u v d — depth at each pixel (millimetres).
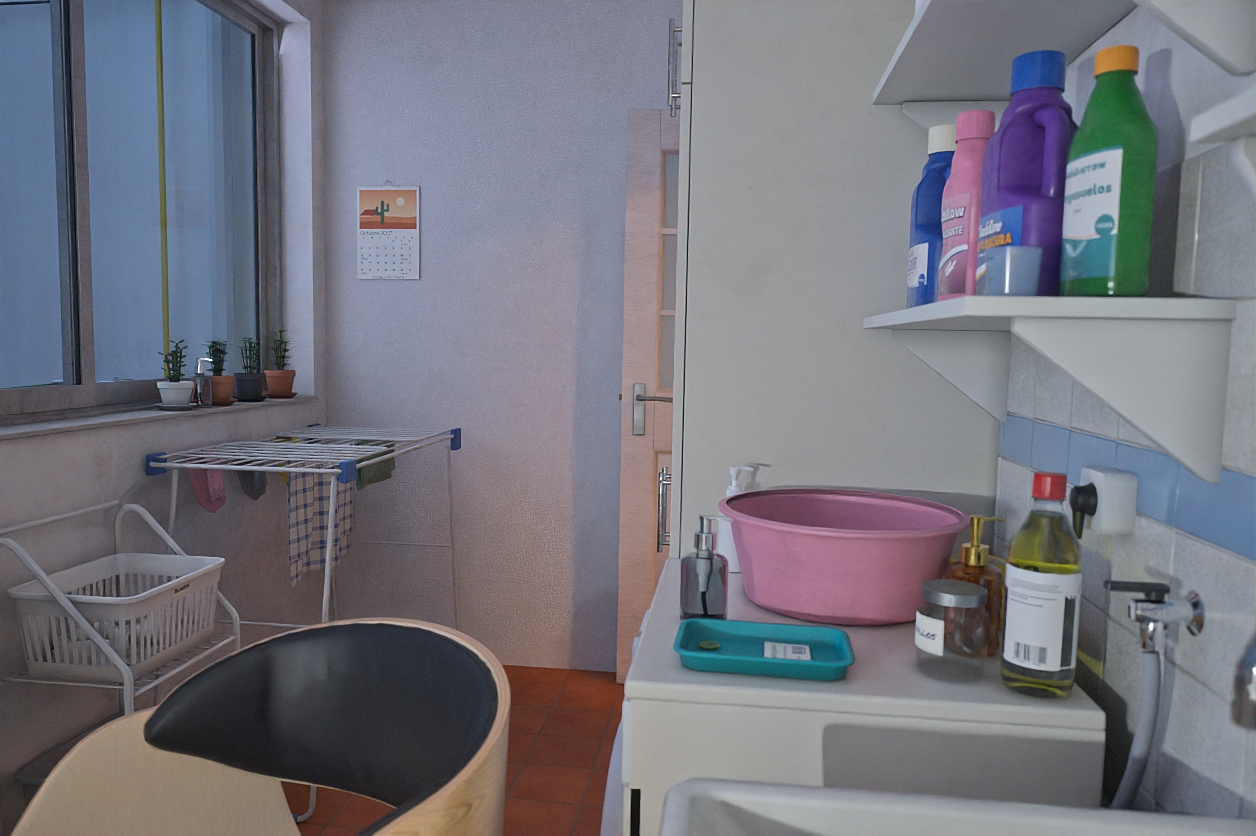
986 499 1557
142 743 1109
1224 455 830
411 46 3295
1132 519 1010
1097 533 1027
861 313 1557
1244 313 804
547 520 3381
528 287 3316
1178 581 908
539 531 3389
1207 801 841
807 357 1574
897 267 1543
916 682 1035
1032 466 1363
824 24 1524
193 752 1121
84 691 2200
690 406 1607
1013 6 1062
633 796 1032
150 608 1924
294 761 1177
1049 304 837
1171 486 929
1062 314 836
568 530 3374
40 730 2063
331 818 2325
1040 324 845
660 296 3140
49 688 2086
